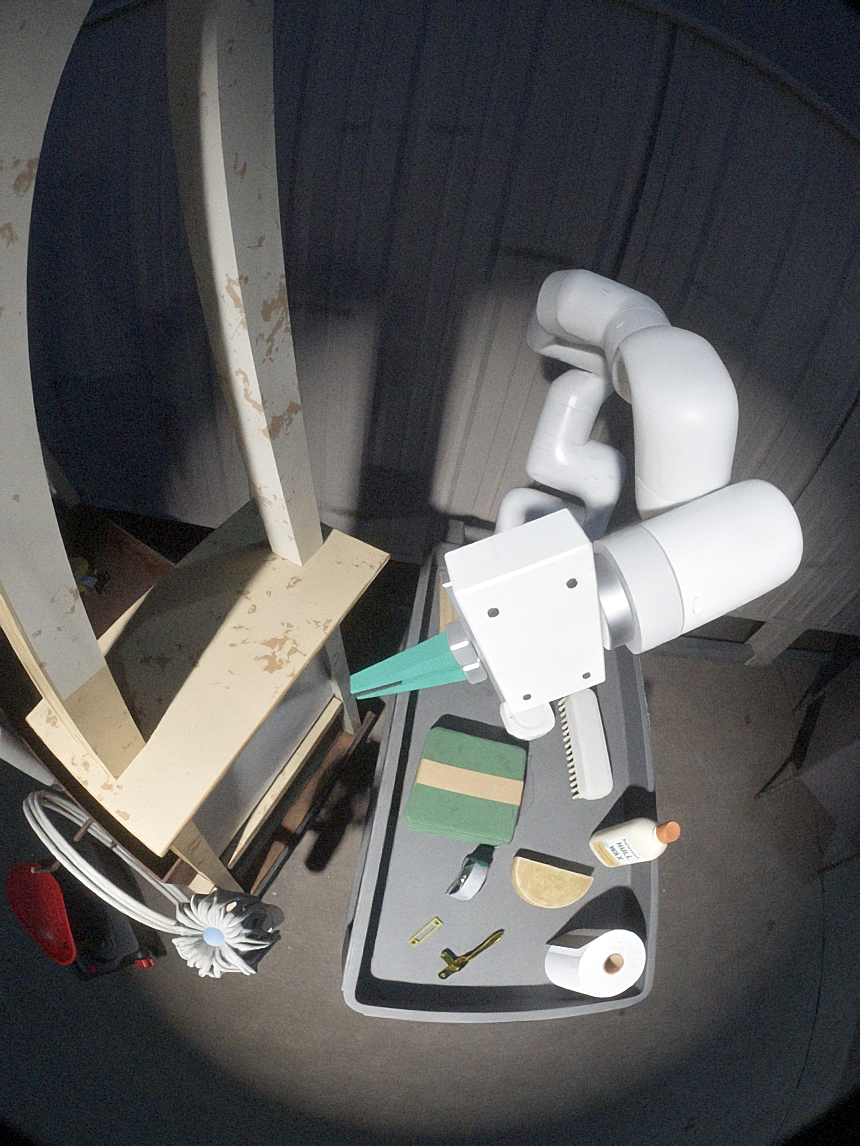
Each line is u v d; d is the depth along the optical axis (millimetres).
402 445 1213
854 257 529
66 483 969
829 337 724
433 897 524
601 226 723
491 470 1240
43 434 1280
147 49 388
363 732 1302
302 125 611
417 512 1386
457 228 783
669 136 513
